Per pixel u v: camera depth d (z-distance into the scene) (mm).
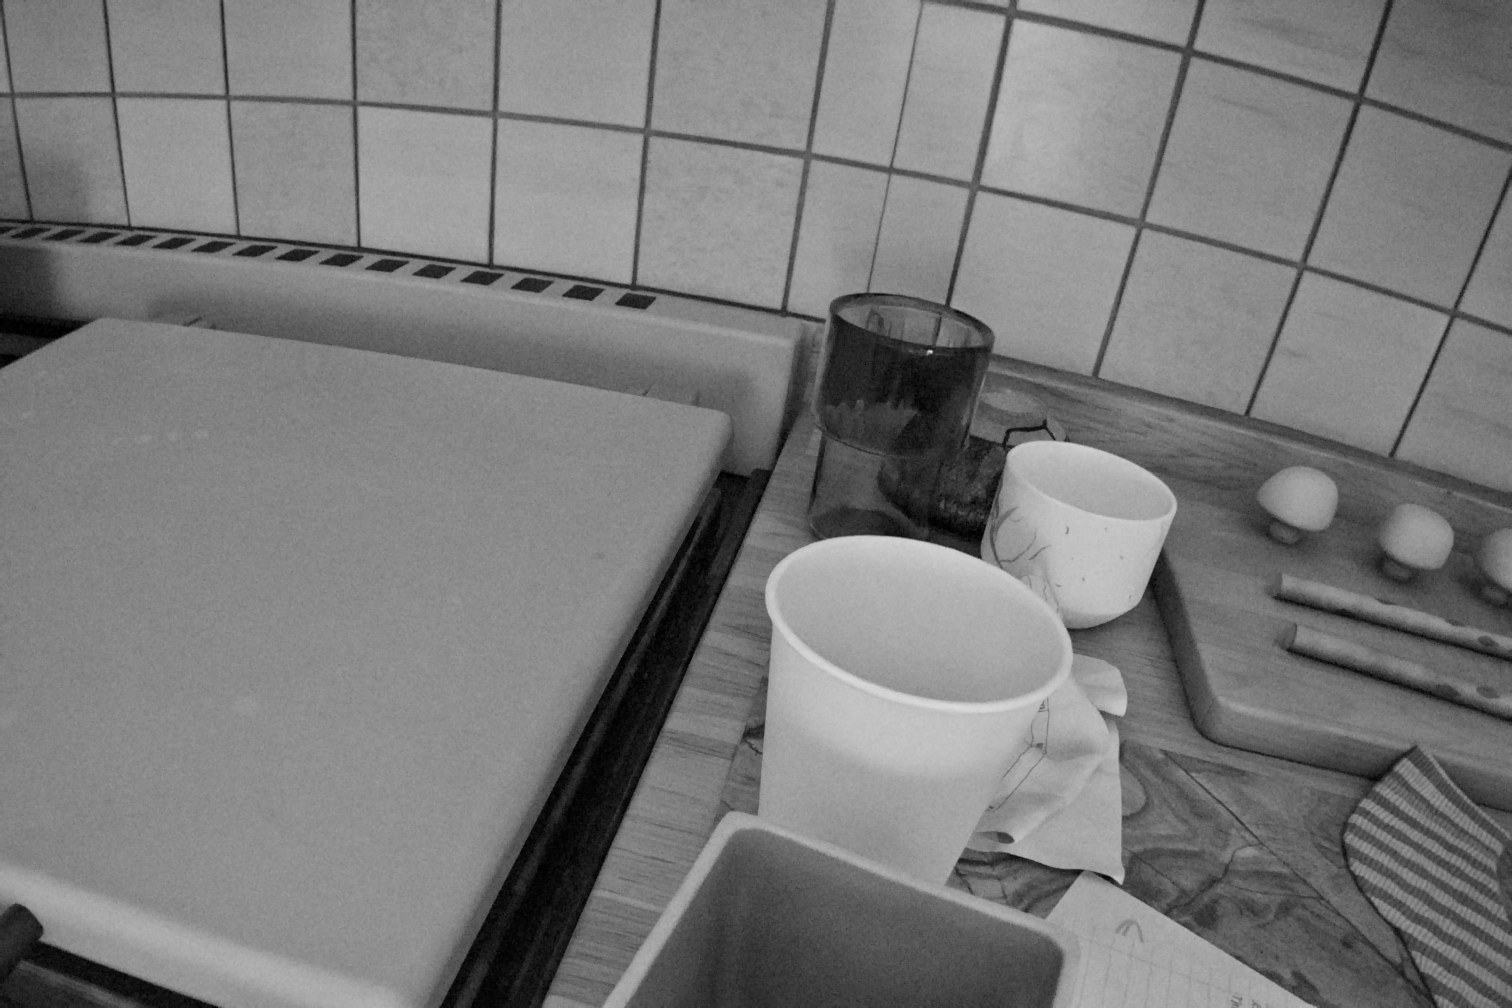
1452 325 564
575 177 659
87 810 309
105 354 587
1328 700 448
